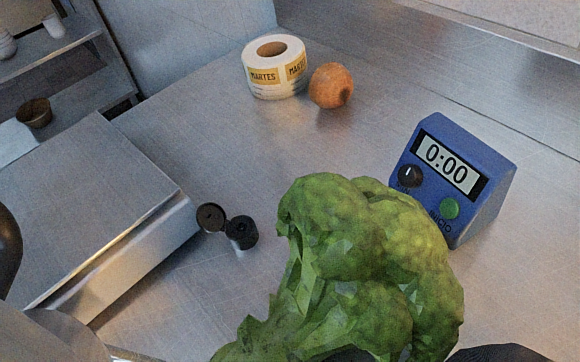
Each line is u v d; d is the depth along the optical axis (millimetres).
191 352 285
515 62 351
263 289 315
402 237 178
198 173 418
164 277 334
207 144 449
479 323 270
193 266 338
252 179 401
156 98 535
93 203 320
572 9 302
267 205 375
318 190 190
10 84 2683
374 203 193
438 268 189
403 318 174
